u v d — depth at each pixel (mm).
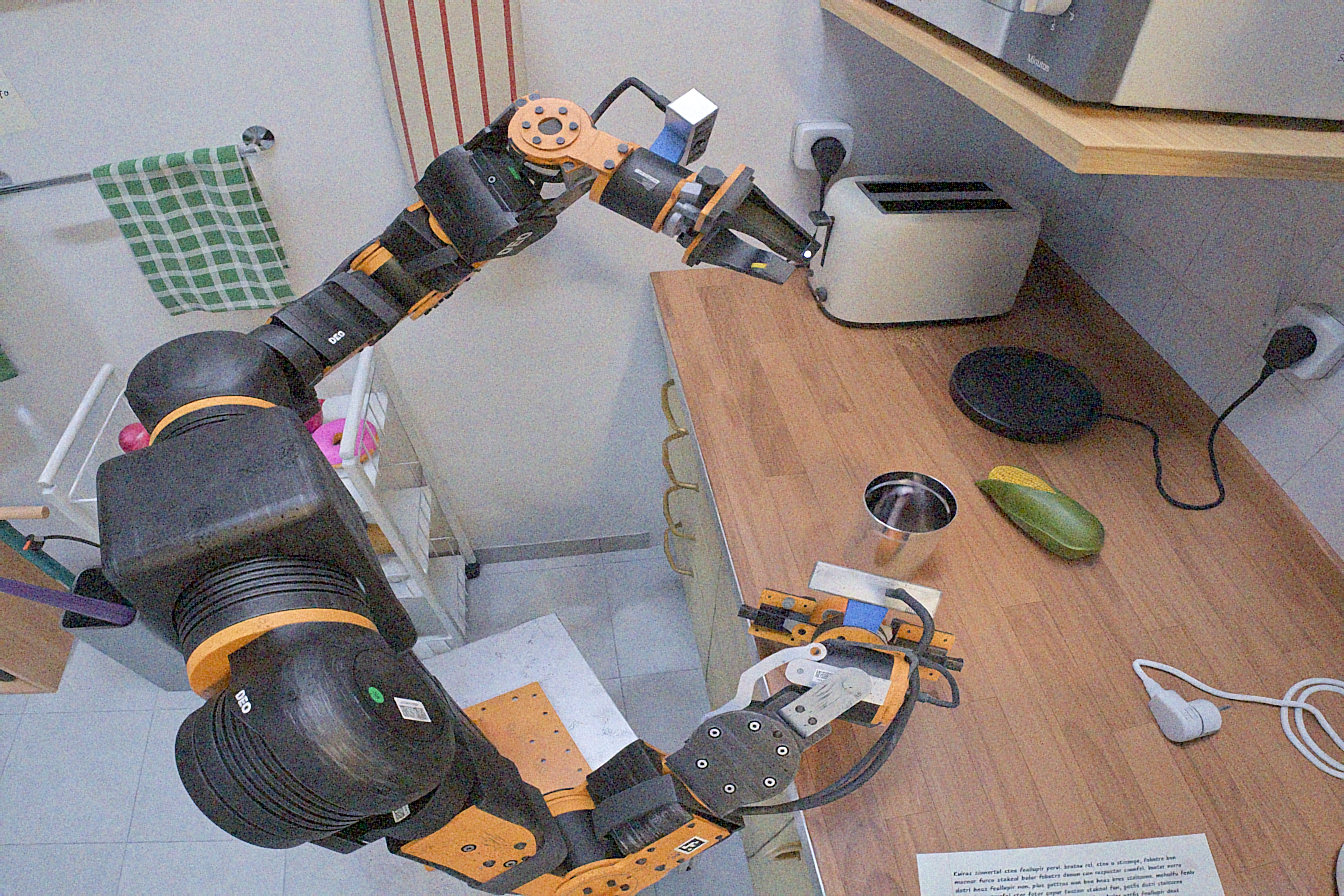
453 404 1285
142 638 1237
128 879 1165
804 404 886
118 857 1193
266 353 491
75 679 1471
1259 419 756
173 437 424
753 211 470
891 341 977
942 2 570
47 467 883
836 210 917
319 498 363
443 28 681
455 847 359
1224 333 790
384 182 918
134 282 970
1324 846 492
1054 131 450
